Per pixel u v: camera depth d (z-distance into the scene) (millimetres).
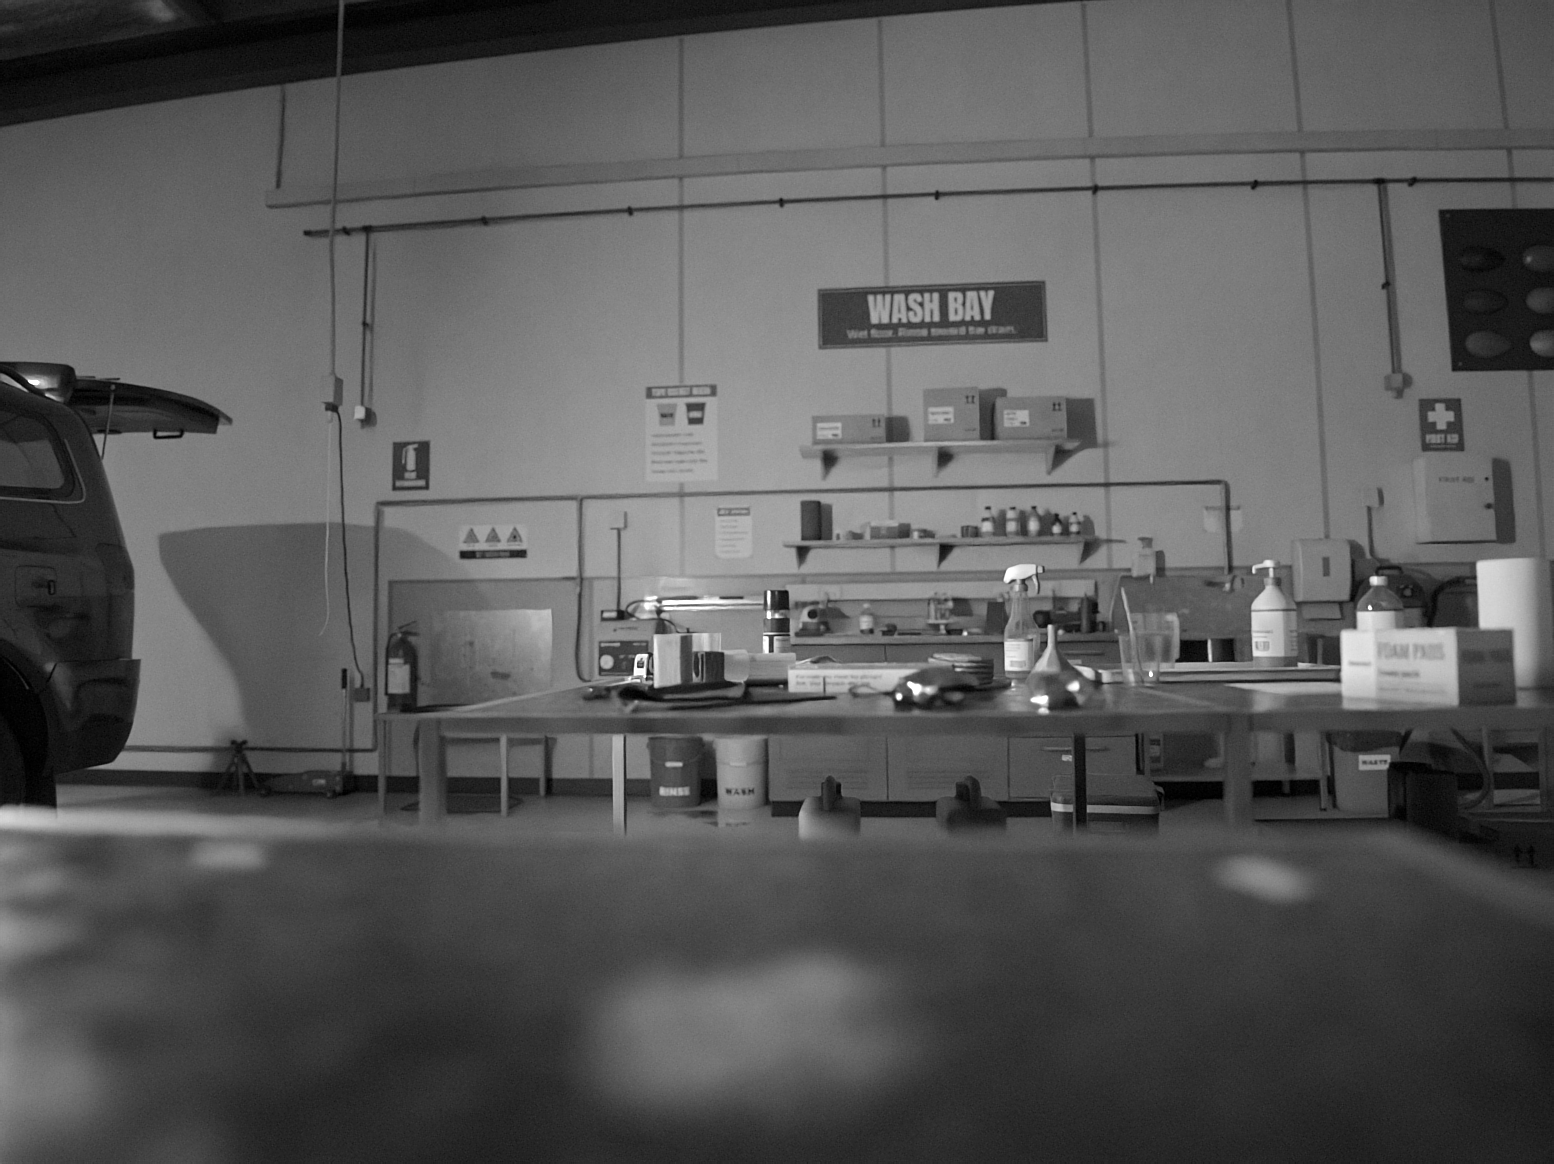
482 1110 252
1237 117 5531
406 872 509
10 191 6280
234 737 5878
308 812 5106
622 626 5454
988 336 5585
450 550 5817
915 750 4834
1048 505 5500
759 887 478
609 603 5702
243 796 5585
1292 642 2076
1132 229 5550
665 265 5799
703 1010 322
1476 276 5325
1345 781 4709
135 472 6052
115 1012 312
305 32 5907
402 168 6003
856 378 5648
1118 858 523
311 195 5987
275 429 5975
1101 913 423
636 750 5634
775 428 5675
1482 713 1339
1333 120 5477
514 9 5899
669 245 5804
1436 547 5281
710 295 5761
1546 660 1669
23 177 6276
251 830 615
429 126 6003
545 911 438
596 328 5815
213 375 6040
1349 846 533
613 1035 301
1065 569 5464
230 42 5942
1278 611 2078
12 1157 219
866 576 5570
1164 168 5553
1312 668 2028
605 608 5702
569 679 5697
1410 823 2003
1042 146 5568
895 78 5737
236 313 6051
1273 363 5428
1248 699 1575
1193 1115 243
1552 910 399
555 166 5843
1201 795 5313
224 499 5980
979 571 5508
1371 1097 247
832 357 5669
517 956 376
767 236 5751
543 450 5800
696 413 5721
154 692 5948
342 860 535
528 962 369
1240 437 5421
